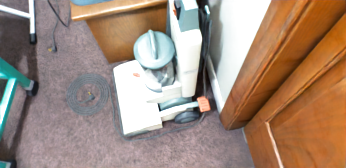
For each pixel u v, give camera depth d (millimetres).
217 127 1308
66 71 1453
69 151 1314
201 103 1203
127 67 1351
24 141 1343
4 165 1207
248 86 814
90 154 1303
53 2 1604
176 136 1306
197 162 1261
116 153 1297
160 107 1258
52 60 1480
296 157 782
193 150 1280
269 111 907
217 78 1279
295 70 682
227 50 1009
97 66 1452
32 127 1364
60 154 1312
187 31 807
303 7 457
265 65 661
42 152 1320
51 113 1382
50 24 1556
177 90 1130
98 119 1357
